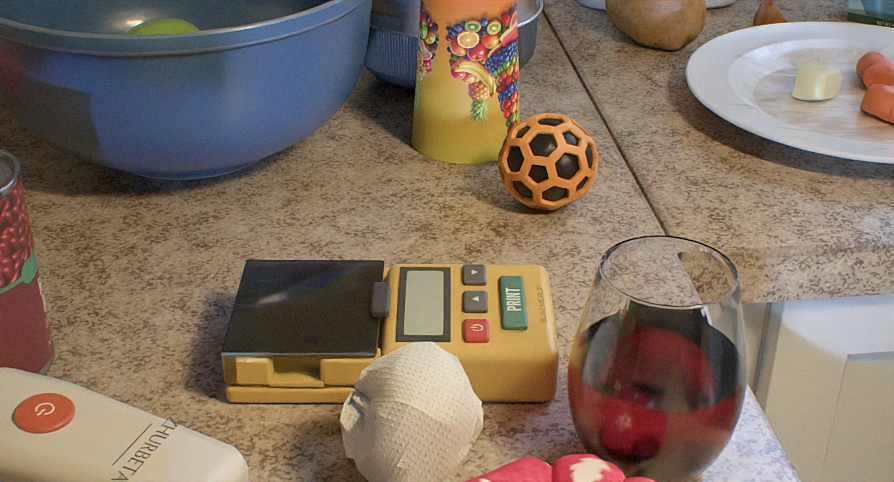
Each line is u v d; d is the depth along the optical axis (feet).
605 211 2.621
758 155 2.861
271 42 2.402
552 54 3.408
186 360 2.142
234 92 2.423
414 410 1.705
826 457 2.870
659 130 2.978
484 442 1.953
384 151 2.869
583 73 3.293
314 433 1.970
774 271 2.506
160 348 2.173
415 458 1.743
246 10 3.146
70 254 2.453
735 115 2.879
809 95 3.059
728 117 2.861
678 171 2.787
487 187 2.714
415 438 1.724
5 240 1.935
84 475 1.663
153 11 3.130
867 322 2.642
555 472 1.747
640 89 3.197
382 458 1.732
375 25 3.060
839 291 2.553
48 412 1.740
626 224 2.572
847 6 3.769
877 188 2.720
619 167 2.803
